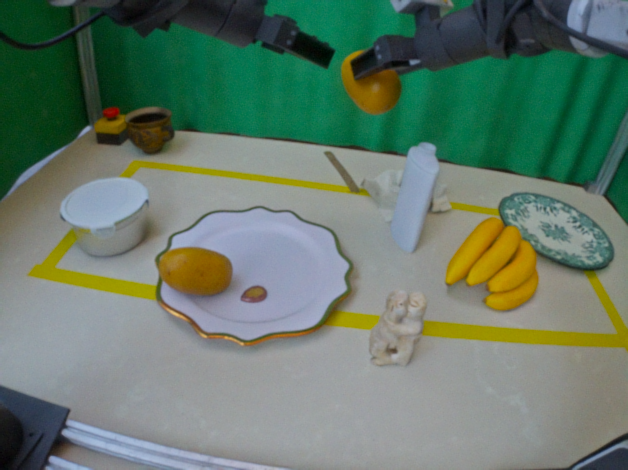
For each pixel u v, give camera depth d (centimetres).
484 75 83.8
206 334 46.9
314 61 41.4
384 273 62.4
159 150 87.9
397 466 38.0
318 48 42.9
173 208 71.2
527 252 58.6
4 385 38.9
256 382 45.0
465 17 36.1
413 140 95.7
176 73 90.3
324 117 94.6
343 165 90.7
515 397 45.5
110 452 34.9
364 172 88.9
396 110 92.8
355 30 82.0
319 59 43.7
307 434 40.4
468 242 58.7
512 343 52.6
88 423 37.7
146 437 37.7
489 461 38.6
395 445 40.0
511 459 38.7
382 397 44.8
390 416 42.8
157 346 47.3
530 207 81.4
